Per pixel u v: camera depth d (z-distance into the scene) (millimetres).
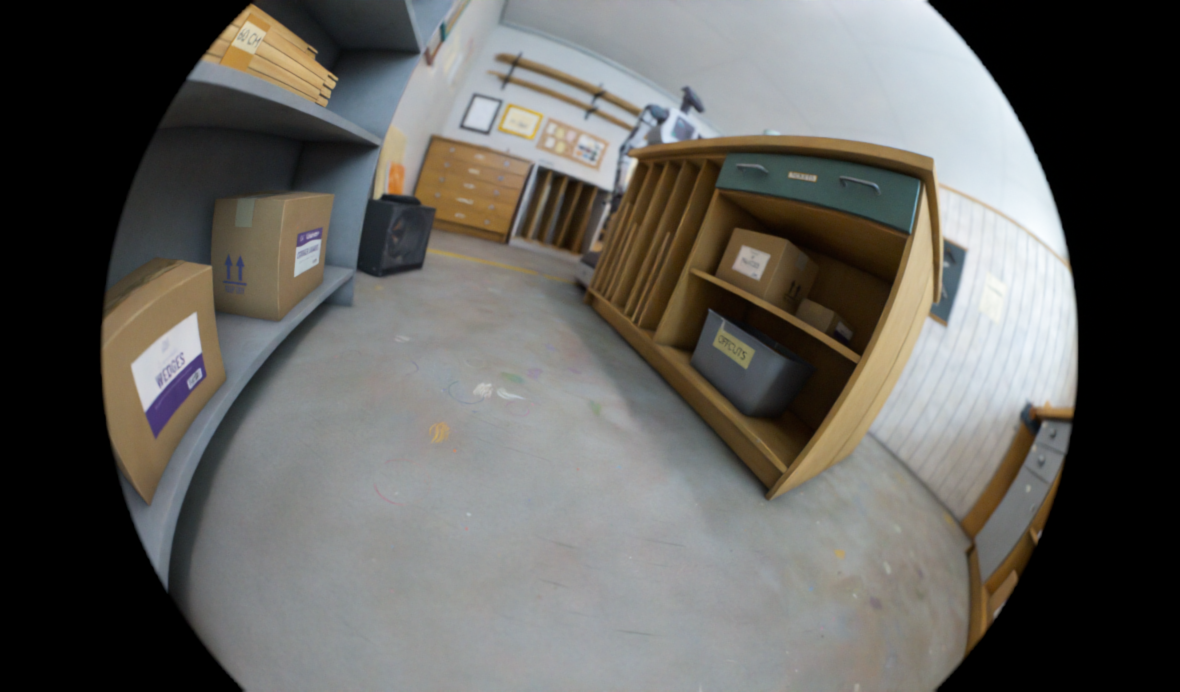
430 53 872
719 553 421
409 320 791
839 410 492
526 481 460
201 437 116
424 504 344
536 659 204
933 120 642
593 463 557
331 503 265
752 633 267
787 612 301
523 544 351
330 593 164
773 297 754
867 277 729
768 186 676
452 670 158
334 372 475
